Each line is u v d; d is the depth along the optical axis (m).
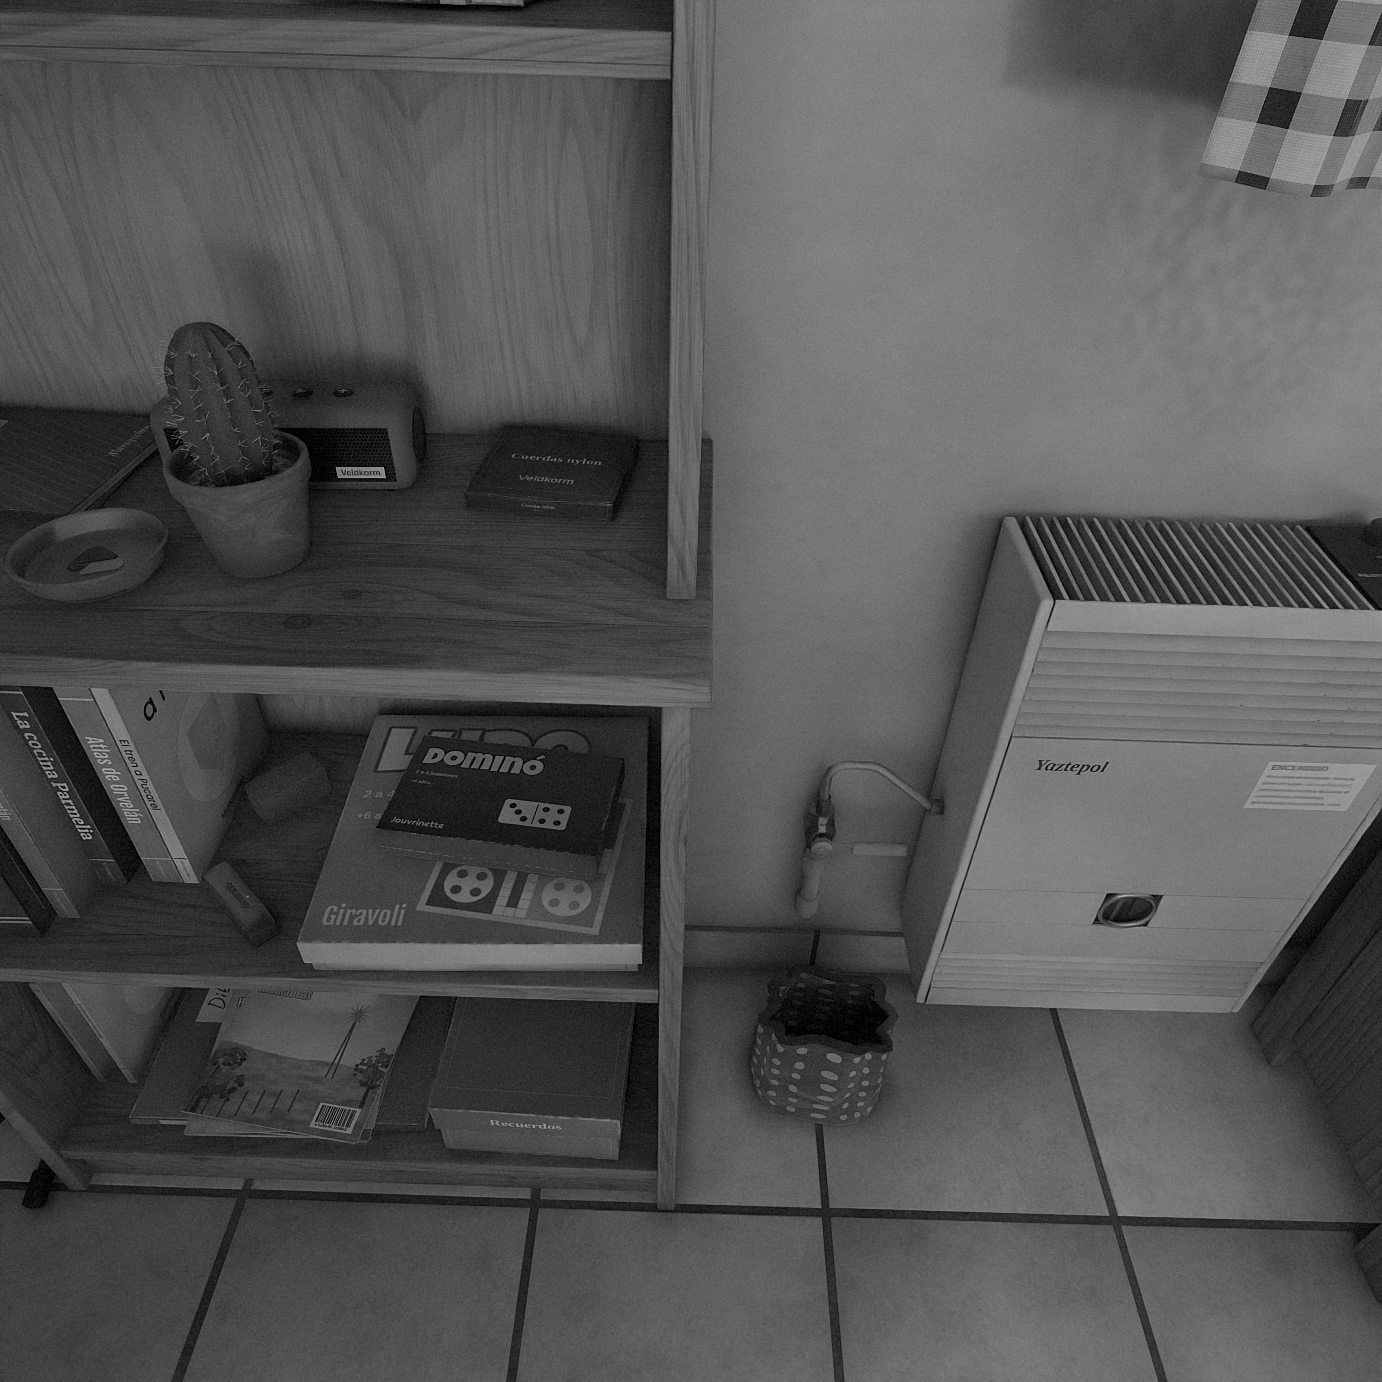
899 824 1.183
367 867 0.876
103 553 0.666
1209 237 0.747
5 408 0.823
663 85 0.672
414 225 0.734
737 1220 1.112
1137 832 0.961
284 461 0.667
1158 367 0.813
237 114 0.689
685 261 0.517
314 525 0.721
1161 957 1.094
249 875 0.921
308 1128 1.057
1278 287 0.770
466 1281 1.057
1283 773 0.904
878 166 0.720
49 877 0.841
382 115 0.687
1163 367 0.813
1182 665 0.834
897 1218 1.120
